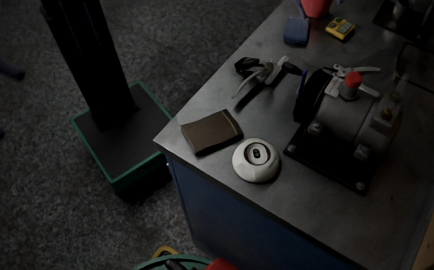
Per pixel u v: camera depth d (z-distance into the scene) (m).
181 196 1.036
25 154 1.845
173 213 1.633
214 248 1.281
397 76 0.872
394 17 0.986
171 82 2.091
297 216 0.678
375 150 0.639
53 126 1.944
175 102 2.004
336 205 0.686
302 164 0.742
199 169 0.748
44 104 2.040
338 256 0.648
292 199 0.698
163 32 2.350
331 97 0.661
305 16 0.805
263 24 0.999
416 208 0.671
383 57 0.912
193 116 0.824
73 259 1.519
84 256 1.527
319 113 0.673
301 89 0.720
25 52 2.316
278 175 0.730
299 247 0.763
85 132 1.613
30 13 2.573
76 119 1.657
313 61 0.910
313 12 0.990
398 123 0.621
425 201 0.674
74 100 2.046
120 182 1.494
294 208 0.687
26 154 1.845
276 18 1.013
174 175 0.925
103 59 1.353
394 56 0.913
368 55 0.917
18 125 1.960
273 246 0.863
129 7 2.530
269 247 0.888
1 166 1.807
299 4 0.792
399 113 0.634
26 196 1.702
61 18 1.120
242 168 0.714
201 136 0.770
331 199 0.694
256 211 0.757
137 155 1.533
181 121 0.817
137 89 1.748
